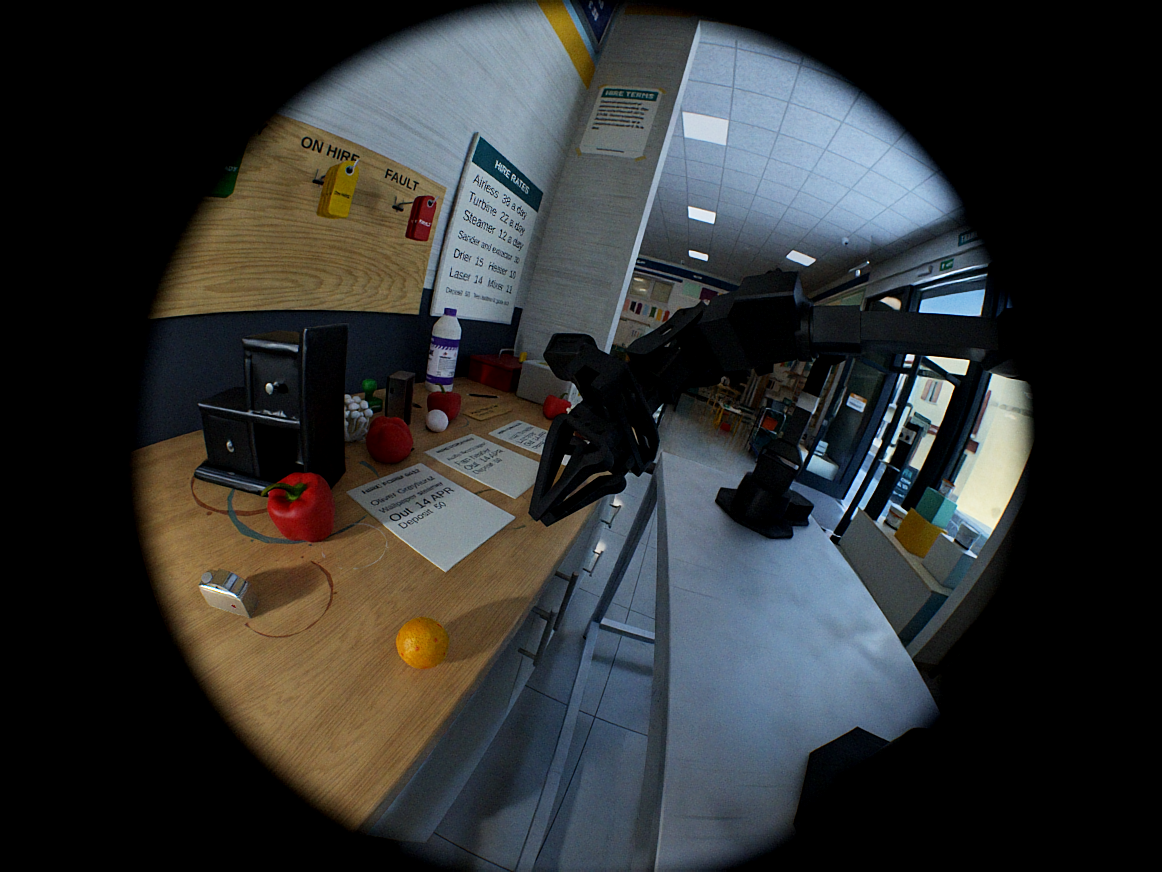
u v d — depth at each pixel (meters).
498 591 0.331
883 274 3.742
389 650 0.224
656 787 0.177
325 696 0.161
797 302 0.178
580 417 0.230
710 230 6.138
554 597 0.686
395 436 0.464
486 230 0.921
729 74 1.715
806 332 0.185
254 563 0.230
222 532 0.236
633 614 1.430
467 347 1.127
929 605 1.302
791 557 0.546
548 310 1.364
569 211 1.206
